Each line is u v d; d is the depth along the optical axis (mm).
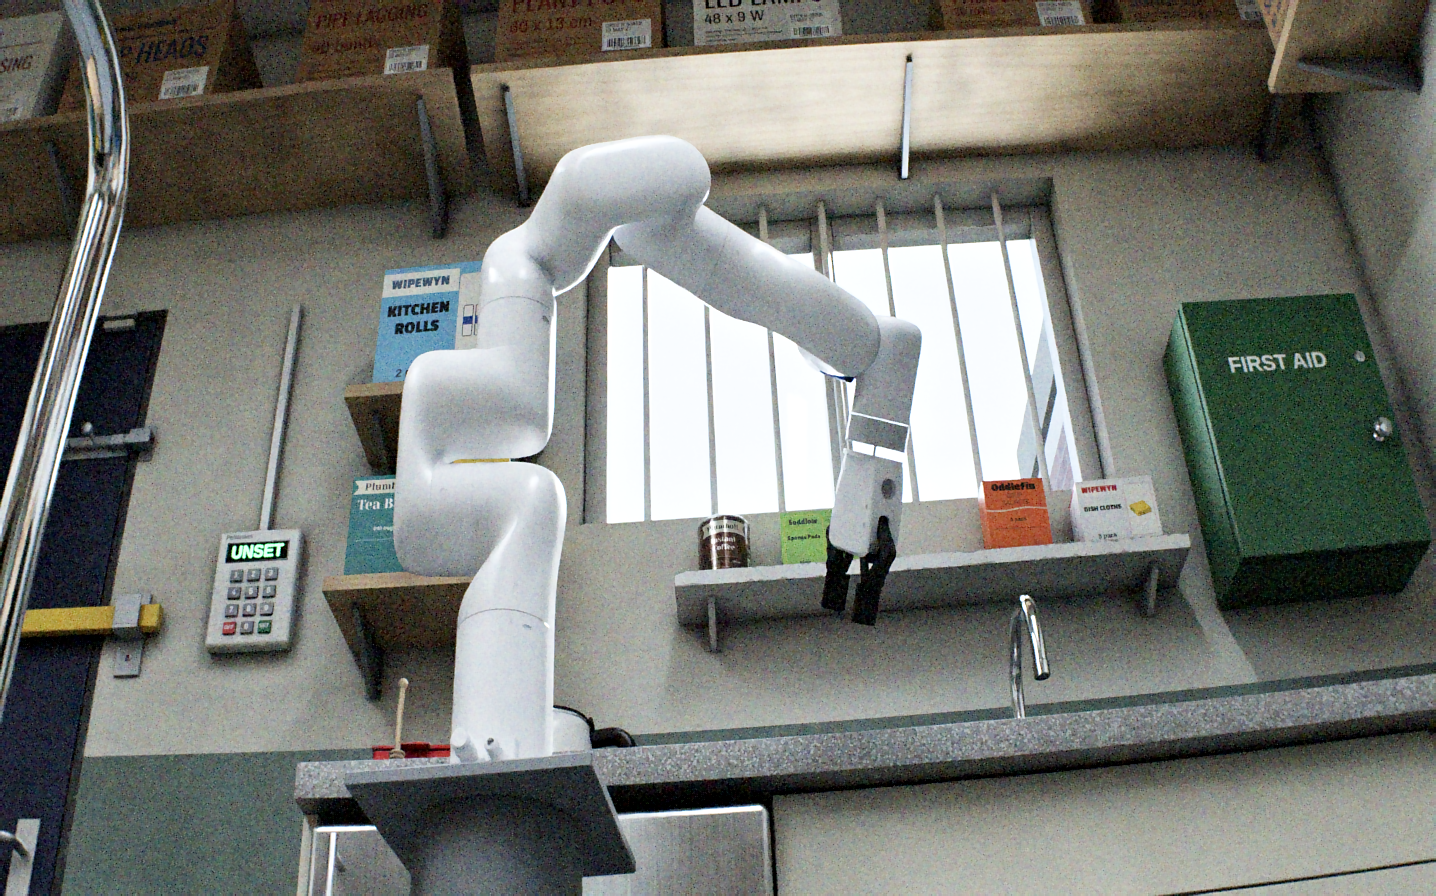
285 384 2605
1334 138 2737
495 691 1211
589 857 1242
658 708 2261
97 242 725
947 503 2426
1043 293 2756
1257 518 2202
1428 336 2383
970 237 2856
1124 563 2252
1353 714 1546
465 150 2760
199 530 2472
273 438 2544
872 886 1524
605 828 1193
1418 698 1550
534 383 1373
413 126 2705
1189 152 2817
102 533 2479
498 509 1306
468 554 1313
